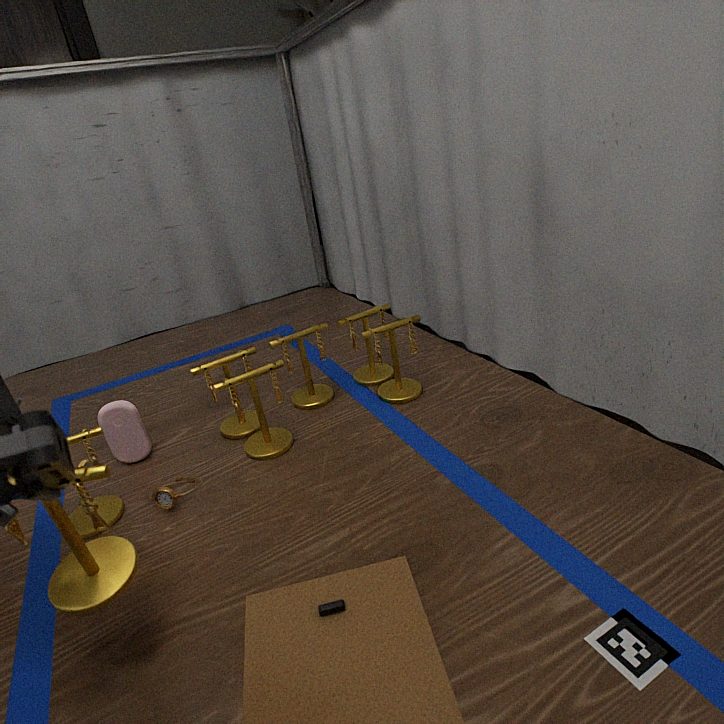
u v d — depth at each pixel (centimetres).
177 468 67.3
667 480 51.3
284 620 42.8
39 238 104.9
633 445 57.2
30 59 157.7
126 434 67.9
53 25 157.6
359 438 67.4
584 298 61.0
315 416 74.5
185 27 174.3
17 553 56.3
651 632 37.2
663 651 35.8
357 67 89.5
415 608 42.0
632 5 45.7
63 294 110.5
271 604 44.6
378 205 98.7
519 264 70.4
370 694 36.0
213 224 121.6
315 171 121.5
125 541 42.2
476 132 68.9
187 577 49.3
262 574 48.3
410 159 85.1
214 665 40.3
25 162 99.8
